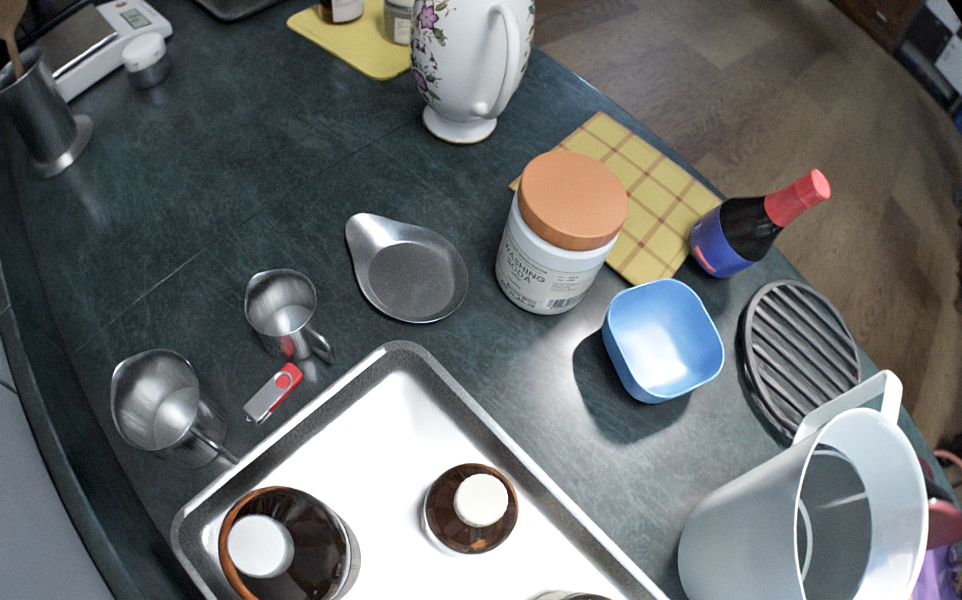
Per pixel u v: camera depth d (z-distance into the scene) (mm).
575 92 609
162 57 551
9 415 259
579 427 439
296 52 606
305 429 405
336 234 494
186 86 573
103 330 435
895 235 1741
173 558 356
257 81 579
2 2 271
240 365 435
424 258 489
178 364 373
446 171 536
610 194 386
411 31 441
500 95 406
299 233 492
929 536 359
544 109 589
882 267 1643
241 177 515
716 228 454
